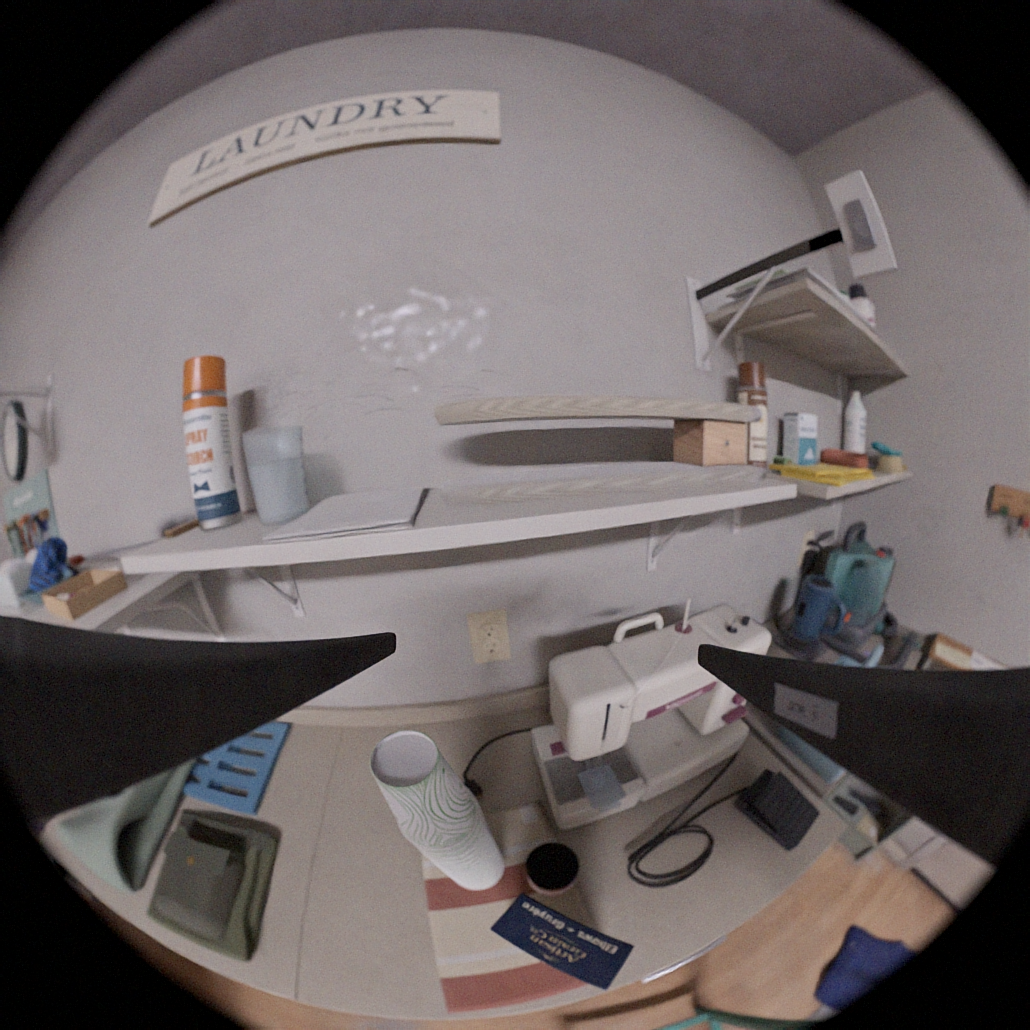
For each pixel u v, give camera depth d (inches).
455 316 15.69
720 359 20.35
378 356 15.20
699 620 15.75
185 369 8.26
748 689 2.34
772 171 17.14
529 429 18.20
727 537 24.24
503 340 16.66
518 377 17.36
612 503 11.44
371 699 19.64
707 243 17.89
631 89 12.05
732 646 12.99
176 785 7.03
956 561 13.00
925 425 16.32
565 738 12.18
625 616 23.12
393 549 9.36
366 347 14.89
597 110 12.72
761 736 15.76
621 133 13.82
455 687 21.00
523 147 13.15
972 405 9.58
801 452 21.10
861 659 17.44
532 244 15.50
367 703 19.64
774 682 1.98
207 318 11.18
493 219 14.52
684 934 4.20
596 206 15.53
